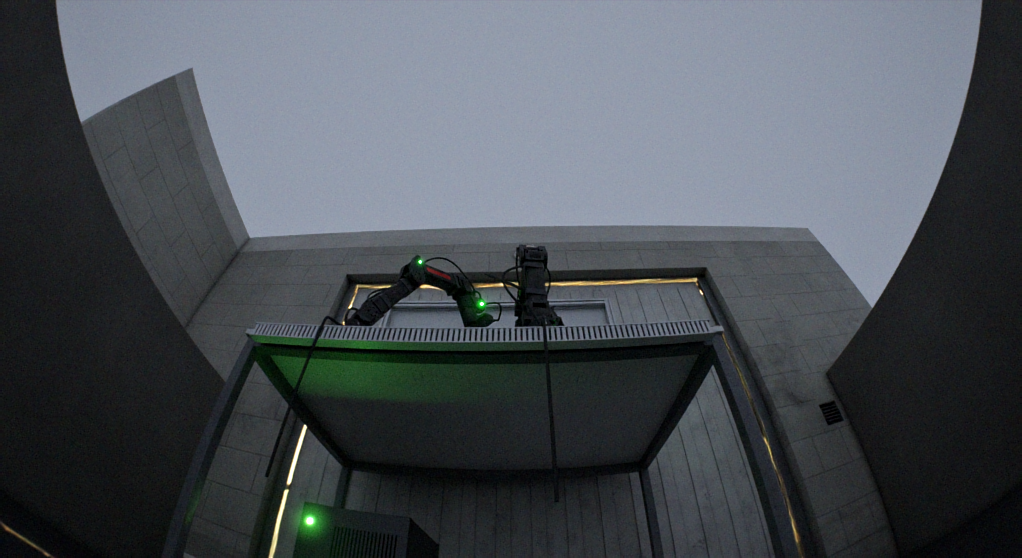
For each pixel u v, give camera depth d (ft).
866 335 4.516
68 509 1.565
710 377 6.104
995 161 1.913
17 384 1.373
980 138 2.094
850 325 6.290
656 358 3.028
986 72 1.702
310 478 4.735
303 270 8.038
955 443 2.337
